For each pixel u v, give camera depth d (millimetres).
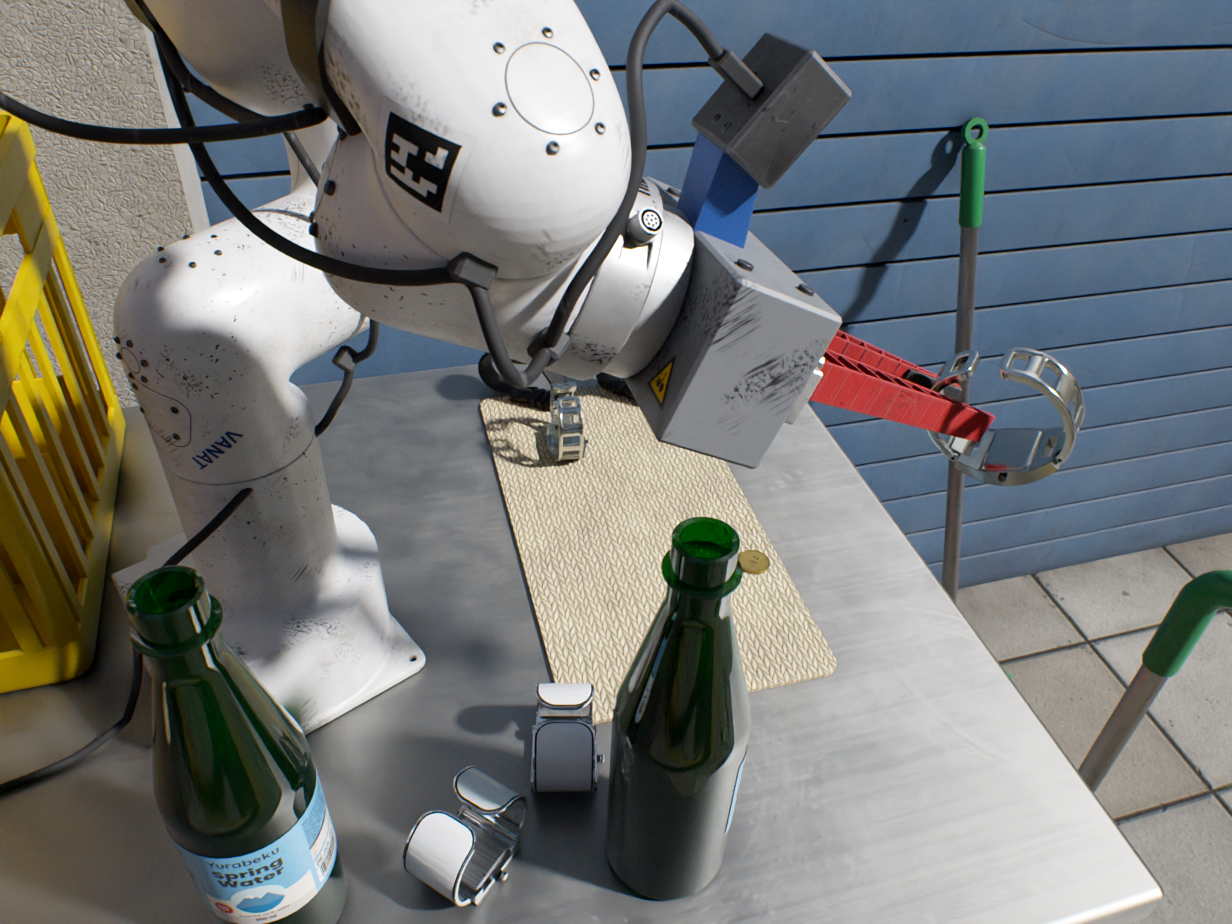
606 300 315
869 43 1015
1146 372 1482
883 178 1124
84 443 689
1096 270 1312
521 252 269
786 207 1126
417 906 489
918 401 389
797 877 510
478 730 574
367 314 322
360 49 243
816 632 642
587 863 512
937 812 544
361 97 250
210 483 474
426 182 255
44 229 639
